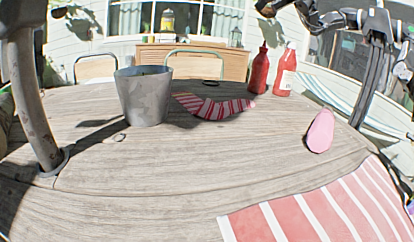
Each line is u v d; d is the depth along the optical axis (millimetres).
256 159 220
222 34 2277
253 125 311
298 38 2392
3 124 100
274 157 227
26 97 86
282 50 2468
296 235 116
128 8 1668
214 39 2142
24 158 125
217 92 471
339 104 1610
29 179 104
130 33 1909
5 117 114
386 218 98
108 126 249
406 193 118
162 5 3415
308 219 130
